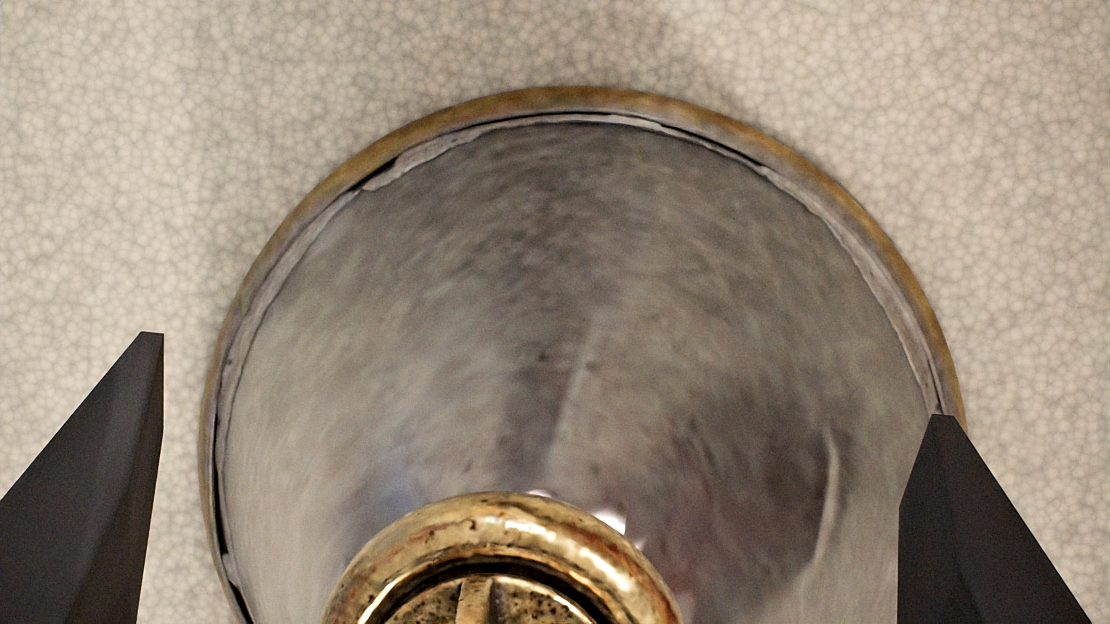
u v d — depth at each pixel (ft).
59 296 1.052
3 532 0.471
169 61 1.029
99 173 1.041
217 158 1.035
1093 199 1.000
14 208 1.047
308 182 1.032
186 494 1.062
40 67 1.035
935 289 1.013
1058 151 0.998
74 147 1.040
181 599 1.071
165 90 1.032
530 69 1.014
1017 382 1.016
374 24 1.018
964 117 0.999
